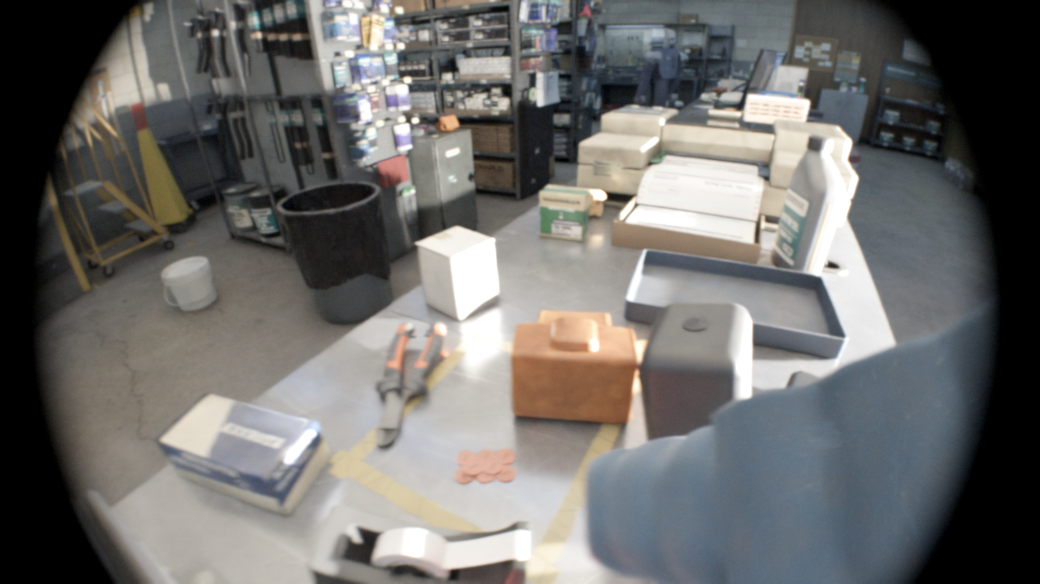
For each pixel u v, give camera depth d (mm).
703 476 85
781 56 4543
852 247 807
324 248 2146
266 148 3314
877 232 3403
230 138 3488
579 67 5028
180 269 2645
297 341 2315
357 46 2409
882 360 53
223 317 2558
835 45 6481
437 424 455
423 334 600
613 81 8022
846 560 52
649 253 739
